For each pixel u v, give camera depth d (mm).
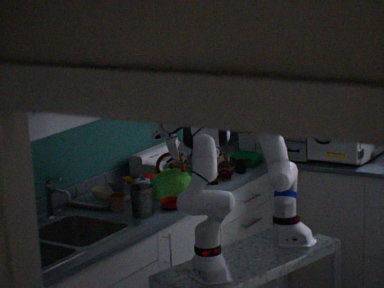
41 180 4659
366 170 5190
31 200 1574
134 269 4337
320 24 1093
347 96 1079
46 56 1331
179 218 4591
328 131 1102
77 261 3984
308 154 5342
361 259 5310
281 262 4331
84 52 1292
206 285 4086
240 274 4208
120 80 1251
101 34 1269
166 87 1214
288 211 4512
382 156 5469
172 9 1199
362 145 5229
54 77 1313
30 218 1575
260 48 1143
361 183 5208
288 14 1112
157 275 4238
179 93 1205
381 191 5152
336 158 5251
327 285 5468
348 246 5337
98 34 1272
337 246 4603
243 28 1150
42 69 1322
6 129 1490
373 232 5232
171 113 1218
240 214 5157
